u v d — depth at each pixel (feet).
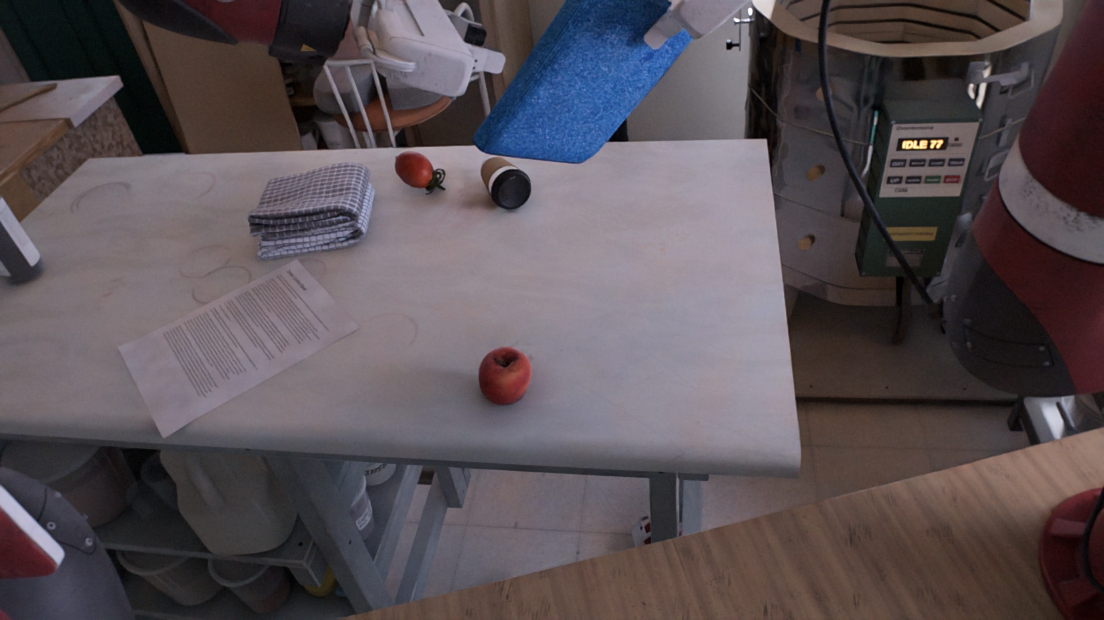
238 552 4.047
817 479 6.677
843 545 2.505
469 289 3.561
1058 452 2.664
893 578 2.401
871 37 7.506
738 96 10.239
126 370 3.415
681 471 2.812
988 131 5.874
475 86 10.651
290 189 4.009
